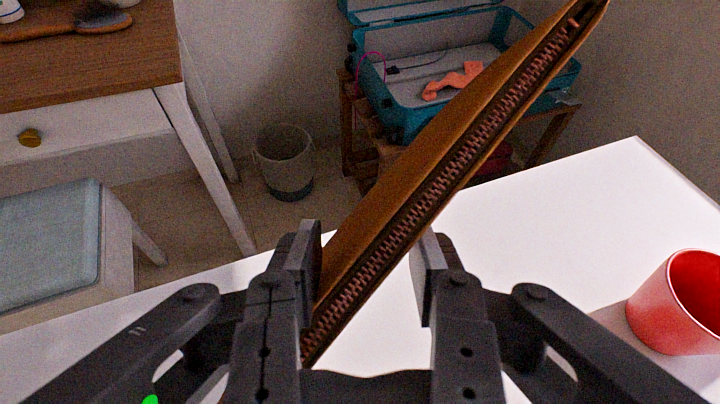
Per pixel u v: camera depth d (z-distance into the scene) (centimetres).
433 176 11.8
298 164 123.7
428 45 115.5
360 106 101.1
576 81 122.7
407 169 15.2
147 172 134.6
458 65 111.5
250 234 131.9
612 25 106.1
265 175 129.5
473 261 47.8
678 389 6.4
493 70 14.5
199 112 115.1
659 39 95.4
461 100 16.0
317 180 148.3
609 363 7.0
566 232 51.1
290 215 137.5
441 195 11.9
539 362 9.1
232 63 113.8
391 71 110.4
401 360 40.1
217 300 8.9
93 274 74.7
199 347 8.8
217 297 8.9
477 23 115.7
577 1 12.0
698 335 34.5
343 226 19.6
